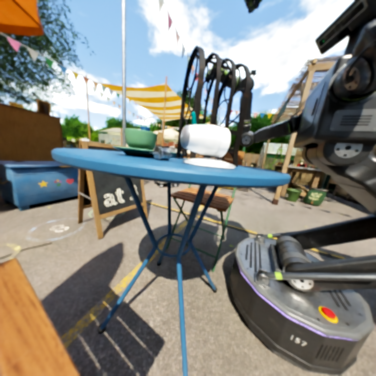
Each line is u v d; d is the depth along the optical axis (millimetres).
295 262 545
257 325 536
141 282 750
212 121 386
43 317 209
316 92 503
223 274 865
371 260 423
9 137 1759
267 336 509
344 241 635
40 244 937
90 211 1480
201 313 635
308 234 692
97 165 173
